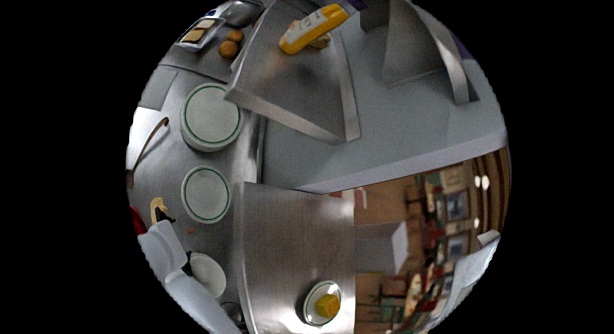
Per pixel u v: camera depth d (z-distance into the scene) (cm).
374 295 269.0
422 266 416.2
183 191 44.1
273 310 35.8
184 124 46.4
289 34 28.9
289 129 57.6
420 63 28.4
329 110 39.3
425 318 379.2
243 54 25.3
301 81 34.4
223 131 58.8
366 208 314.7
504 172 151.9
